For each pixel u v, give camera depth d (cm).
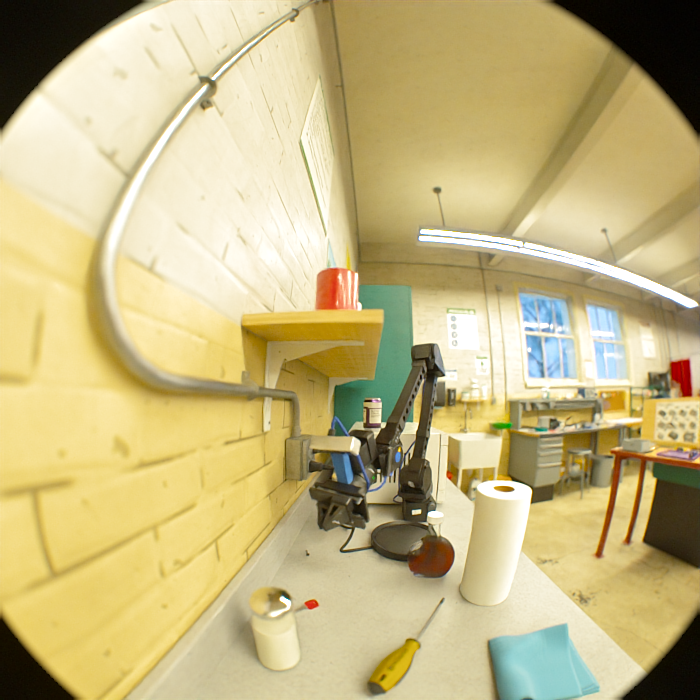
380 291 142.9
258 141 32.5
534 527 177.2
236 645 20.8
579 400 274.5
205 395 28.2
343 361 70.9
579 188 163.1
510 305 322.9
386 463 49.0
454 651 20.3
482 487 37.6
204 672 13.3
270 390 44.1
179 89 12.3
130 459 16.0
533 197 195.0
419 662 19.4
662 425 93.3
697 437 58.6
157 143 12.1
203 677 12.7
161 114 12.1
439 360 78.7
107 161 9.5
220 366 31.6
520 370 311.7
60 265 8.8
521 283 323.1
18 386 6.6
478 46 63.3
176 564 18.6
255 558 34.7
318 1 30.3
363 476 45.8
